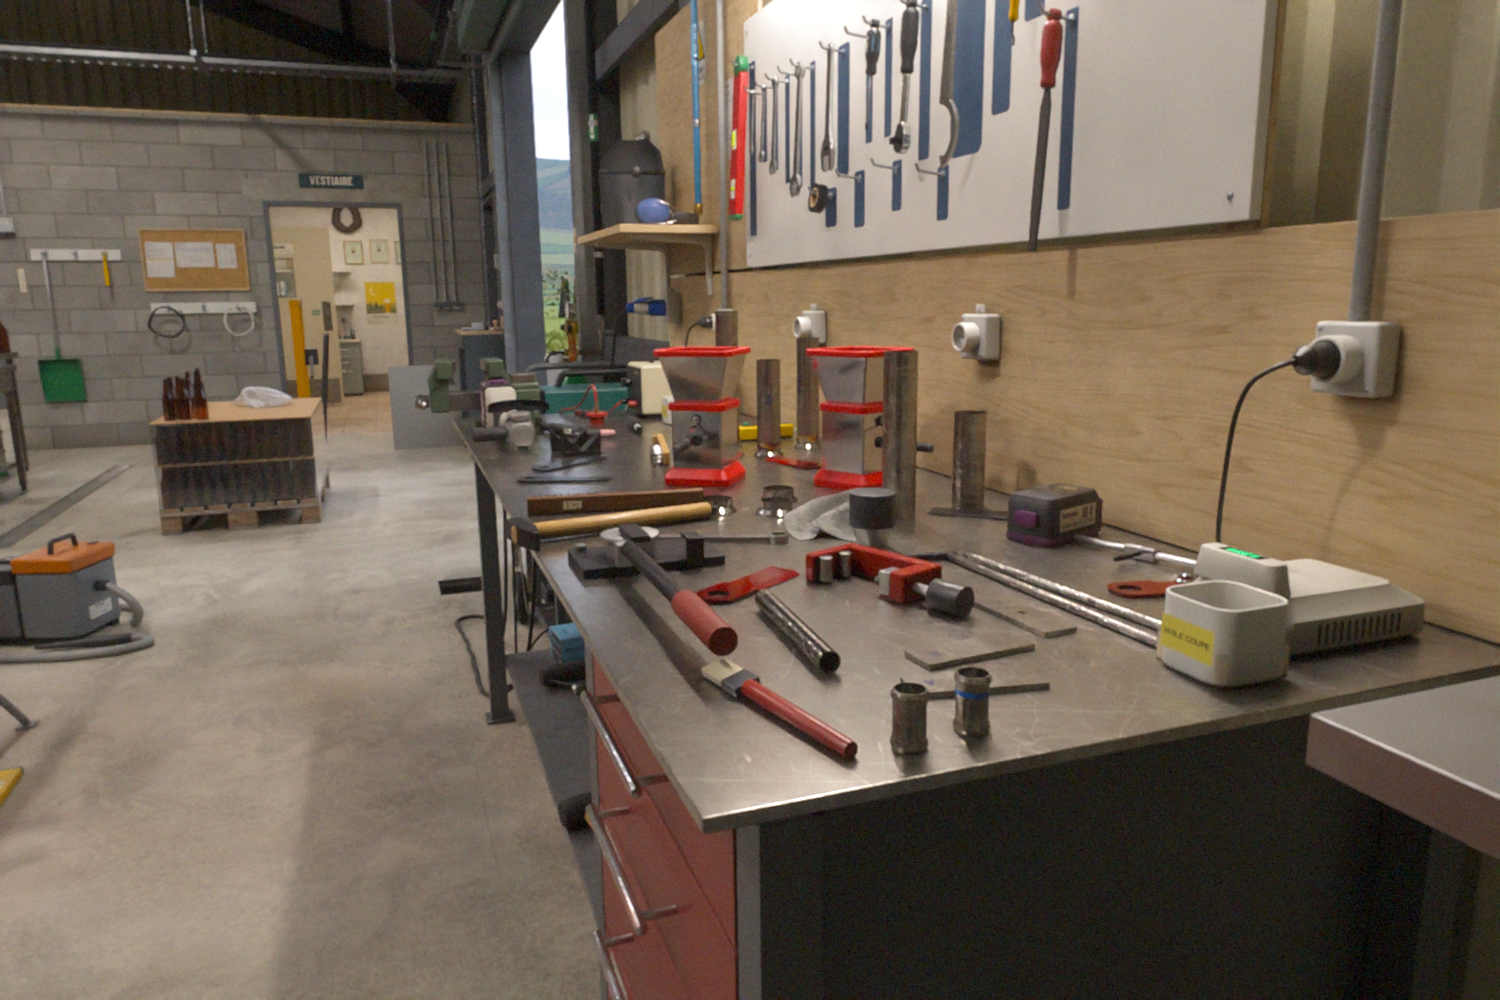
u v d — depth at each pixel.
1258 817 0.938
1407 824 0.973
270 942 1.964
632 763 1.097
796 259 2.391
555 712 2.573
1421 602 0.958
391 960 1.906
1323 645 0.920
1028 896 0.858
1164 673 0.882
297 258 11.789
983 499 1.579
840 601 1.102
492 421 2.456
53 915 2.060
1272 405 1.160
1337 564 1.096
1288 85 1.287
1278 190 1.312
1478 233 0.929
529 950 1.930
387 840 2.331
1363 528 1.063
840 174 2.032
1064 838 0.861
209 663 3.495
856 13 2.008
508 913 2.048
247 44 12.915
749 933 0.735
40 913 2.067
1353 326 1.020
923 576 1.101
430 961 1.902
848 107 2.072
